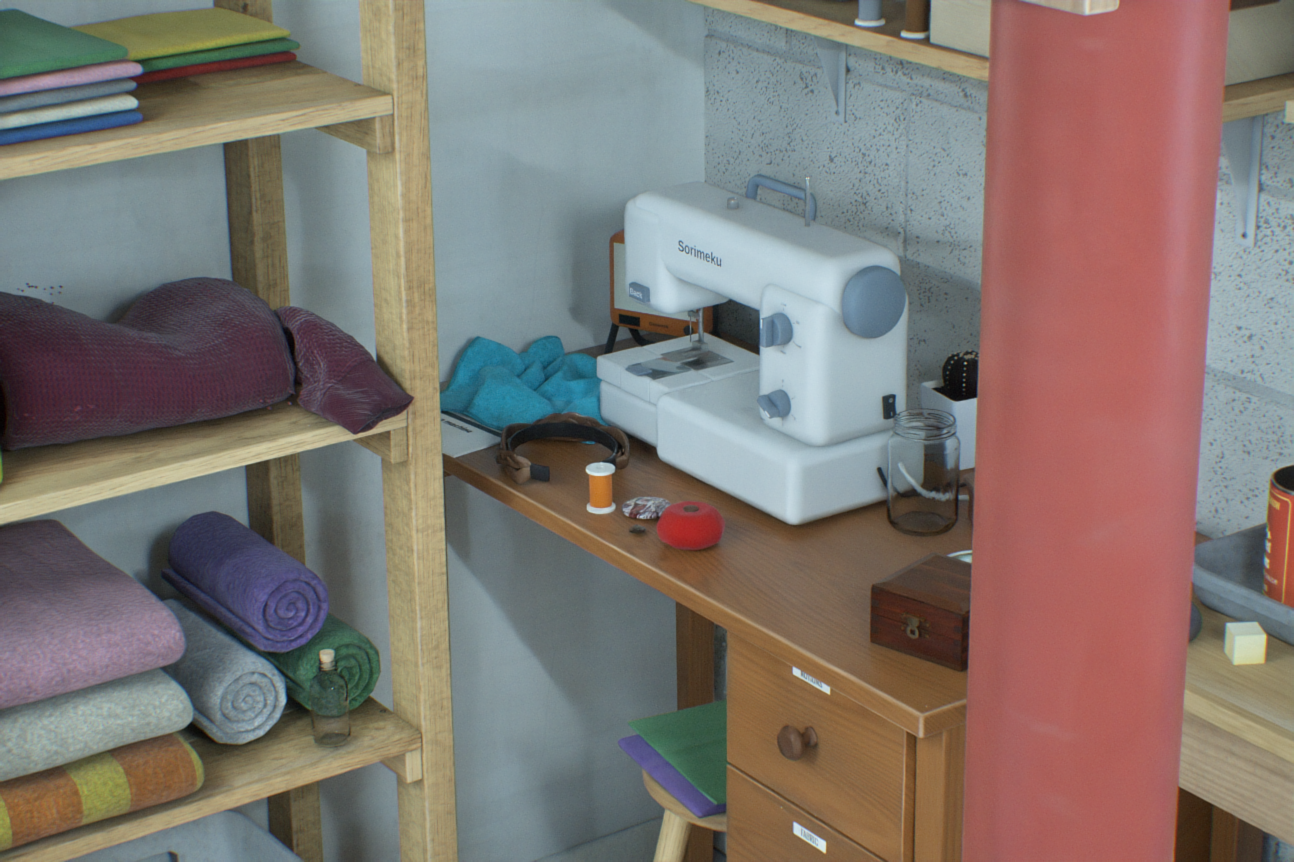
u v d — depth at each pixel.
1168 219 0.859
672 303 2.906
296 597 2.796
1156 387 0.879
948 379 2.876
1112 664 0.910
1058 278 0.867
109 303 2.920
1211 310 2.678
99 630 2.627
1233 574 2.335
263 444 2.633
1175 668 0.927
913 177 3.012
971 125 2.914
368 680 2.887
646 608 3.485
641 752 2.922
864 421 2.741
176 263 2.953
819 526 2.756
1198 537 2.717
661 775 2.869
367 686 2.887
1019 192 0.867
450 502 3.257
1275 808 2.133
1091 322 0.868
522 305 3.236
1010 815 0.940
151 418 2.619
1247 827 2.705
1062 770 0.925
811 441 2.723
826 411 2.709
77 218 2.871
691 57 3.276
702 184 2.936
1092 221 0.856
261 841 3.103
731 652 2.644
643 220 2.899
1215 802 2.189
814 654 2.473
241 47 2.703
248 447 2.624
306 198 3.024
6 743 2.583
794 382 2.718
